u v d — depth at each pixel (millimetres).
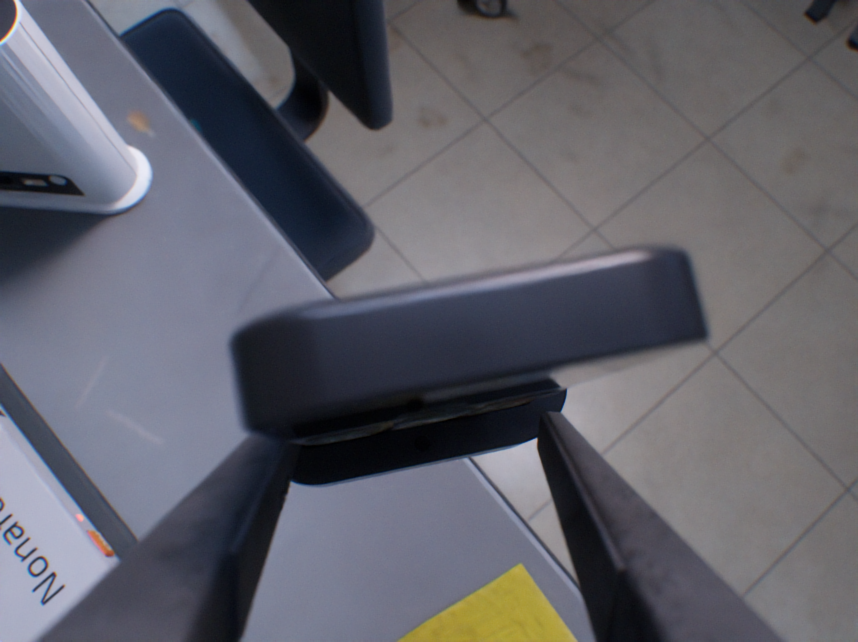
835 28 1432
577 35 1420
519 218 1292
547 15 1435
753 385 1197
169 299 388
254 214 404
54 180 376
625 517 111
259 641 334
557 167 1325
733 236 1283
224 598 93
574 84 1383
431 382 75
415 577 344
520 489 1141
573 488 124
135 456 361
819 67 1401
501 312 77
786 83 1388
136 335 381
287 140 848
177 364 376
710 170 1325
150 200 407
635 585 94
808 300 1245
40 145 342
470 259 1266
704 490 1142
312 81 858
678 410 1183
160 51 882
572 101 1371
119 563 90
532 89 1379
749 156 1336
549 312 77
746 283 1255
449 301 76
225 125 847
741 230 1287
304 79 878
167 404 370
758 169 1327
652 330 78
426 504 355
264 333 75
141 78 433
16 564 309
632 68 1396
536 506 1133
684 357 1212
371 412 88
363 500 355
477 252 1270
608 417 1179
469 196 1305
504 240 1278
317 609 339
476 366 76
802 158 1335
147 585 85
